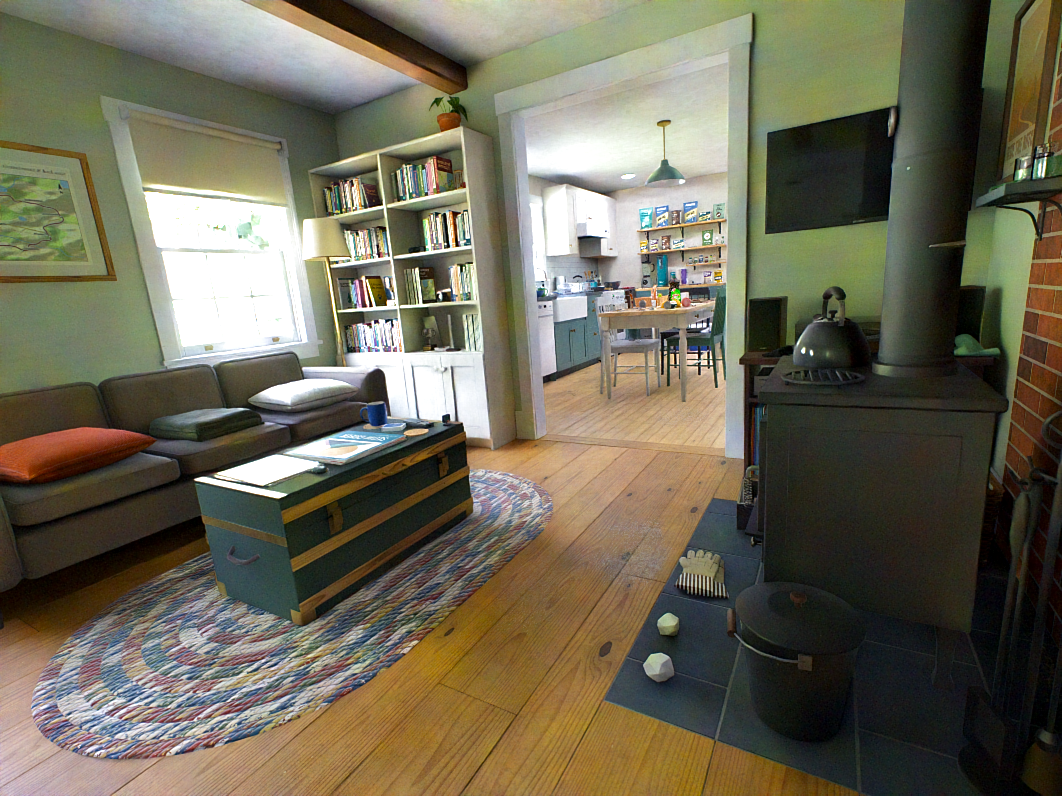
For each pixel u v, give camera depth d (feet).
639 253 24.103
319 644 4.956
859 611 4.863
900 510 3.761
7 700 4.568
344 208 11.626
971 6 3.530
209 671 4.702
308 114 11.594
